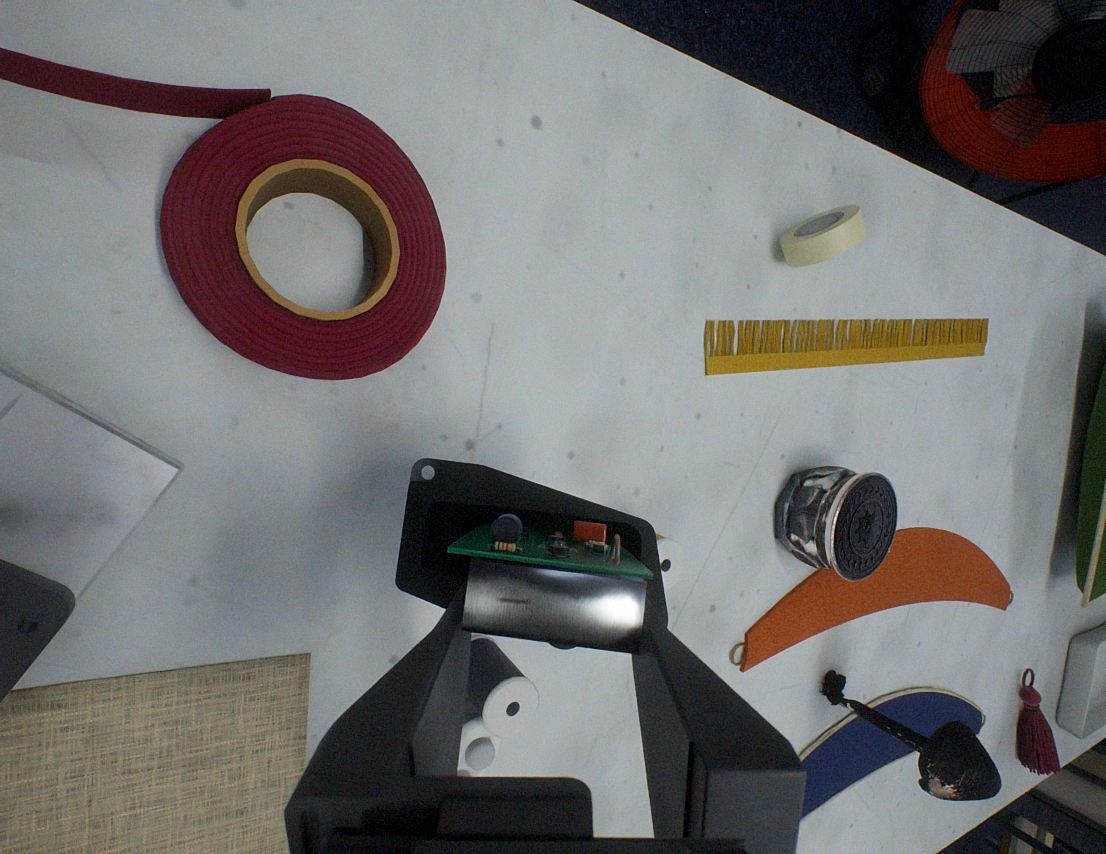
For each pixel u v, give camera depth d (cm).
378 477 29.7
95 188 22.6
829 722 54.6
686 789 12.1
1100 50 125.3
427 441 30.8
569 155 32.7
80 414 22.2
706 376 40.5
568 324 34.2
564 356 34.4
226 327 22.7
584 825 10.0
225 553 26.6
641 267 36.4
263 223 25.6
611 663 39.6
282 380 26.8
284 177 23.2
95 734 24.9
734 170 39.2
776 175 41.3
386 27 27.0
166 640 25.9
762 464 44.7
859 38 158.1
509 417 33.1
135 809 26.1
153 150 23.3
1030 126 156.3
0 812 23.6
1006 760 78.4
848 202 45.7
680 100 36.1
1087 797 188.4
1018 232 60.2
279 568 27.9
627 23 121.1
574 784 10.7
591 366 35.5
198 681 26.7
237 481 26.5
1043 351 67.0
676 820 12.9
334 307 27.6
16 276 21.8
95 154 22.4
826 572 50.3
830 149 43.8
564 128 32.4
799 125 41.7
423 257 26.1
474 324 31.2
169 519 25.3
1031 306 64.0
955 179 191.3
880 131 168.1
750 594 46.2
